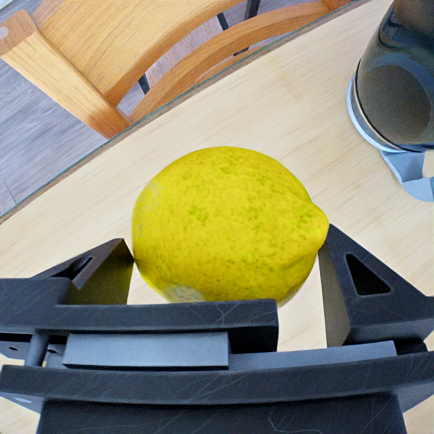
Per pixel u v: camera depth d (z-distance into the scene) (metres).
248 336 0.077
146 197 0.123
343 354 0.073
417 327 0.096
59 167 1.029
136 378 0.066
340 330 0.105
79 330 0.076
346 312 0.098
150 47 0.321
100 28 0.251
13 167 1.023
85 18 0.231
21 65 0.216
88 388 0.065
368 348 0.073
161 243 0.110
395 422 0.057
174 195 0.109
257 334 0.076
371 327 0.094
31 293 0.085
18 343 0.086
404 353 0.102
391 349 0.071
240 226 0.100
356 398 0.062
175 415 0.063
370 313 0.096
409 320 0.092
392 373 0.061
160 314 0.077
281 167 0.118
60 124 1.031
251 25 0.415
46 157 1.028
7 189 1.021
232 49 0.434
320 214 0.099
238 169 0.109
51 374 0.068
